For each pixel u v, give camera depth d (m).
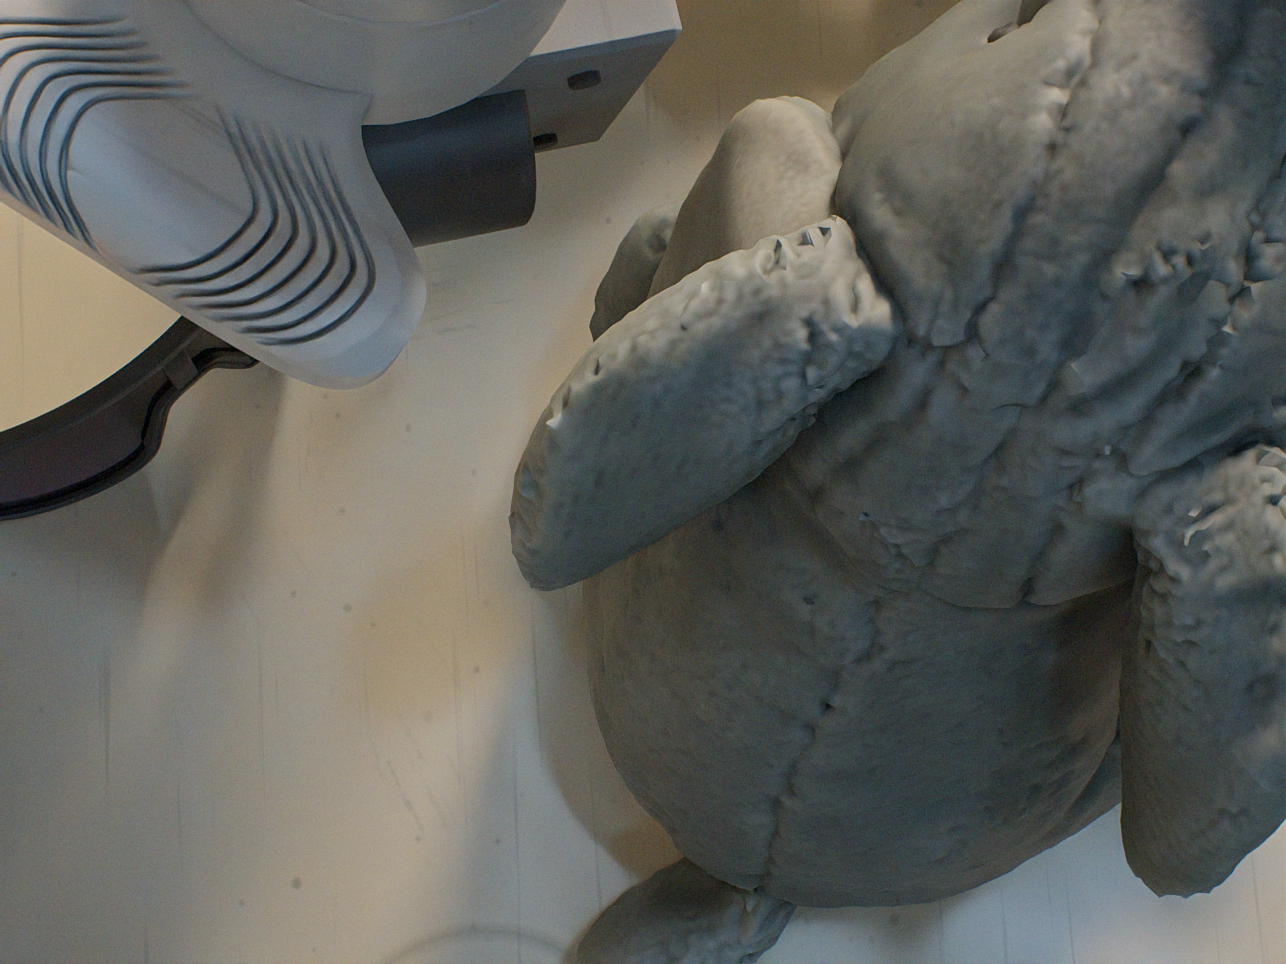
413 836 0.594
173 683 0.600
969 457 0.423
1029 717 0.490
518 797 0.597
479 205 0.469
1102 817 0.599
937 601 0.453
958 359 0.414
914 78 0.440
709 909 0.566
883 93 0.450
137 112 0.396
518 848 0.594
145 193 0.394
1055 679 0.484
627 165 0.628
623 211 0.626
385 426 0.613
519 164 0.465
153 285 0.403
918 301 0.412
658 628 0.508
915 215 0.415
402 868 0.593
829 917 0.593
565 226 0.624
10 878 0.590
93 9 0.397
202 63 0.399
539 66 0.446
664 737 0.518
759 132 0.462
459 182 0.463
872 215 0.422
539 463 0.426
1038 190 0.405
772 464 0.467
